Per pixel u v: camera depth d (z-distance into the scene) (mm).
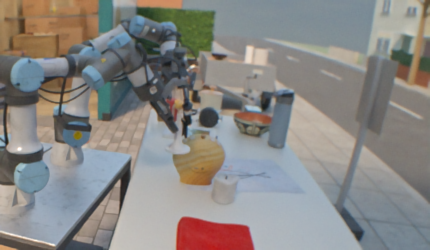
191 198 1081
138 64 899
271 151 1455
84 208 1068
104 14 3787
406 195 2746
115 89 4651
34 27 6167
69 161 1332
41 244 926
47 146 1529
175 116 1779
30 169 875
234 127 1744
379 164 3391
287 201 1065
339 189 2827
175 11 6039
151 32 1071
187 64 6108
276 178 1213
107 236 2243
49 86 6231
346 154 3616
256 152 1438
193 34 6184
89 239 2215
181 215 994
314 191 1128
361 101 1987
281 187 1151
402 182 2992
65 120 1172
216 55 4505
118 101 4969
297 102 5895
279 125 1435
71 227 985
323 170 3184
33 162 871
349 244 856
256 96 4083
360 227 2132
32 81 784
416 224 2306
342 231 911
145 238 899
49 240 927
